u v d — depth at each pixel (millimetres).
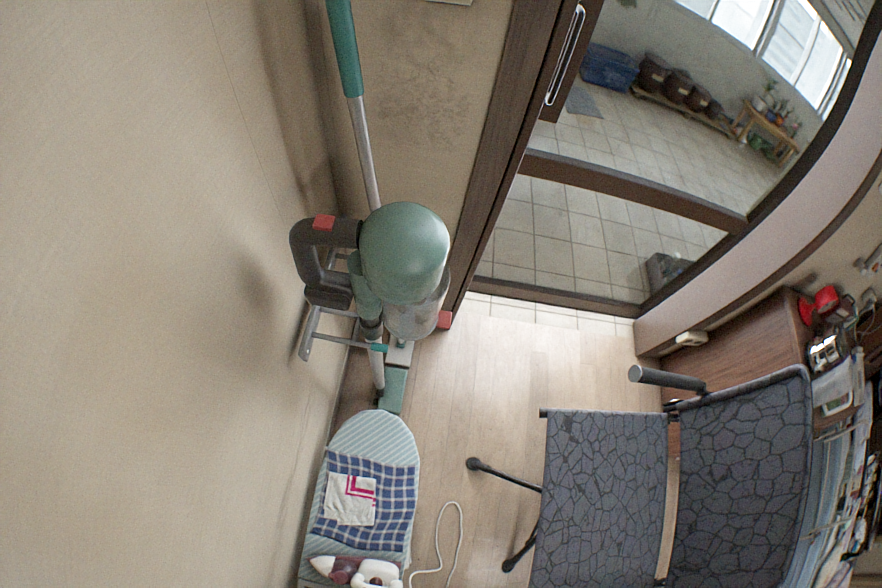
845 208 339
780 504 306
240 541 460
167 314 280
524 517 1036
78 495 158
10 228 112
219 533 390
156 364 269
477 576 935
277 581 662
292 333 643
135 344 239
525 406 1231
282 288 561
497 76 457
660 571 867
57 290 156
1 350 108
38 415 135
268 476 586
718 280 886
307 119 525
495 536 1006
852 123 228
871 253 350
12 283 118
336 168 702
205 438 361
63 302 162
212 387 373
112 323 211
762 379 483
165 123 230
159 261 260
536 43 395
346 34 337
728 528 416
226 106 307
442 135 584
